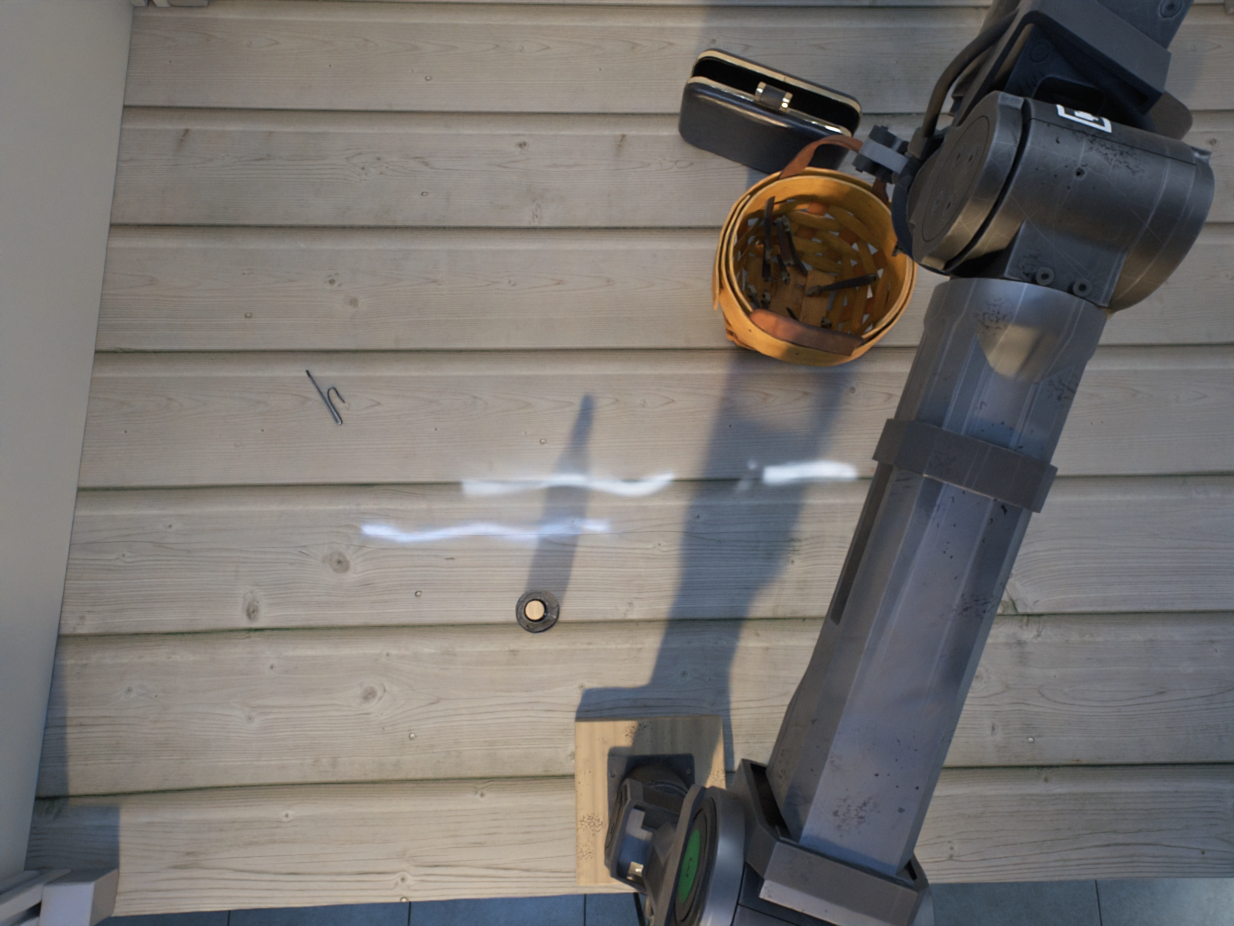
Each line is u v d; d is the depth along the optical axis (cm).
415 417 75.6
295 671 70.1
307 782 68.2
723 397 77.3
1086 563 75.1
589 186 81.7
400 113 82.7
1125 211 23.3
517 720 70.0
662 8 86.8
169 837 66.9
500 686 70.5
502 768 69.0
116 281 77.4
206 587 71.4
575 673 71.0
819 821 25.7
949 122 85.0
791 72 85.6
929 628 25.2
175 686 69.5
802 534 74.6
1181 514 76.5
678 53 85.6
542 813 68.4
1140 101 26.6
